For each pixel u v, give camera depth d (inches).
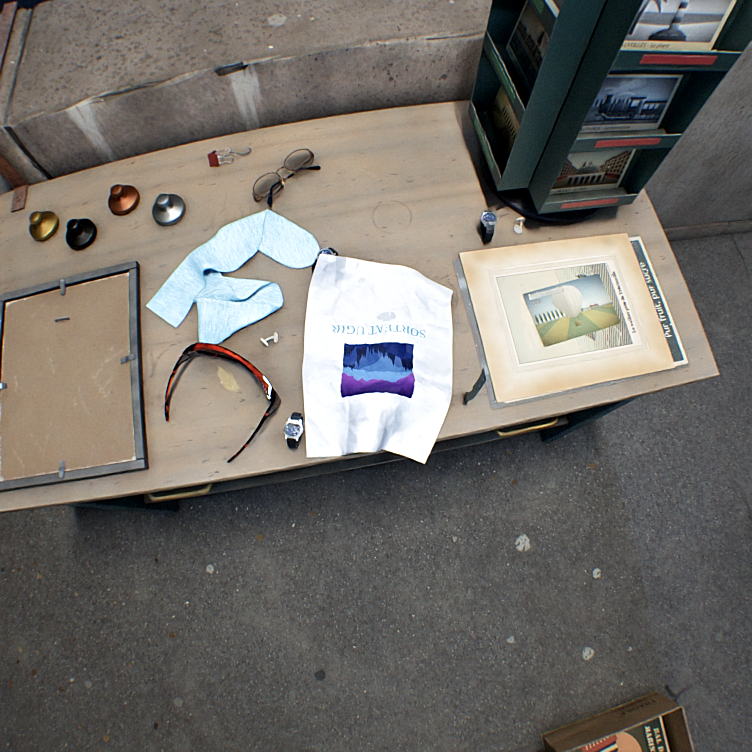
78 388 27.53
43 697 46.89
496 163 29.63
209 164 32.77
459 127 33.91
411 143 33.37
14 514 53.19
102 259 30.52
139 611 50.49
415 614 51.13
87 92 28.39
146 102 29.79
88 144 31.71
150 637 49.66
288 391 28.02
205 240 30.91
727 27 17.84
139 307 29.25
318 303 29.28
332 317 29.28
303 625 50.62
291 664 49.30
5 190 33.13
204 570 52.15
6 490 25.63
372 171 32.58
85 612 50.14
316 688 48.56
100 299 29.27
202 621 50.44
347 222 31.34
